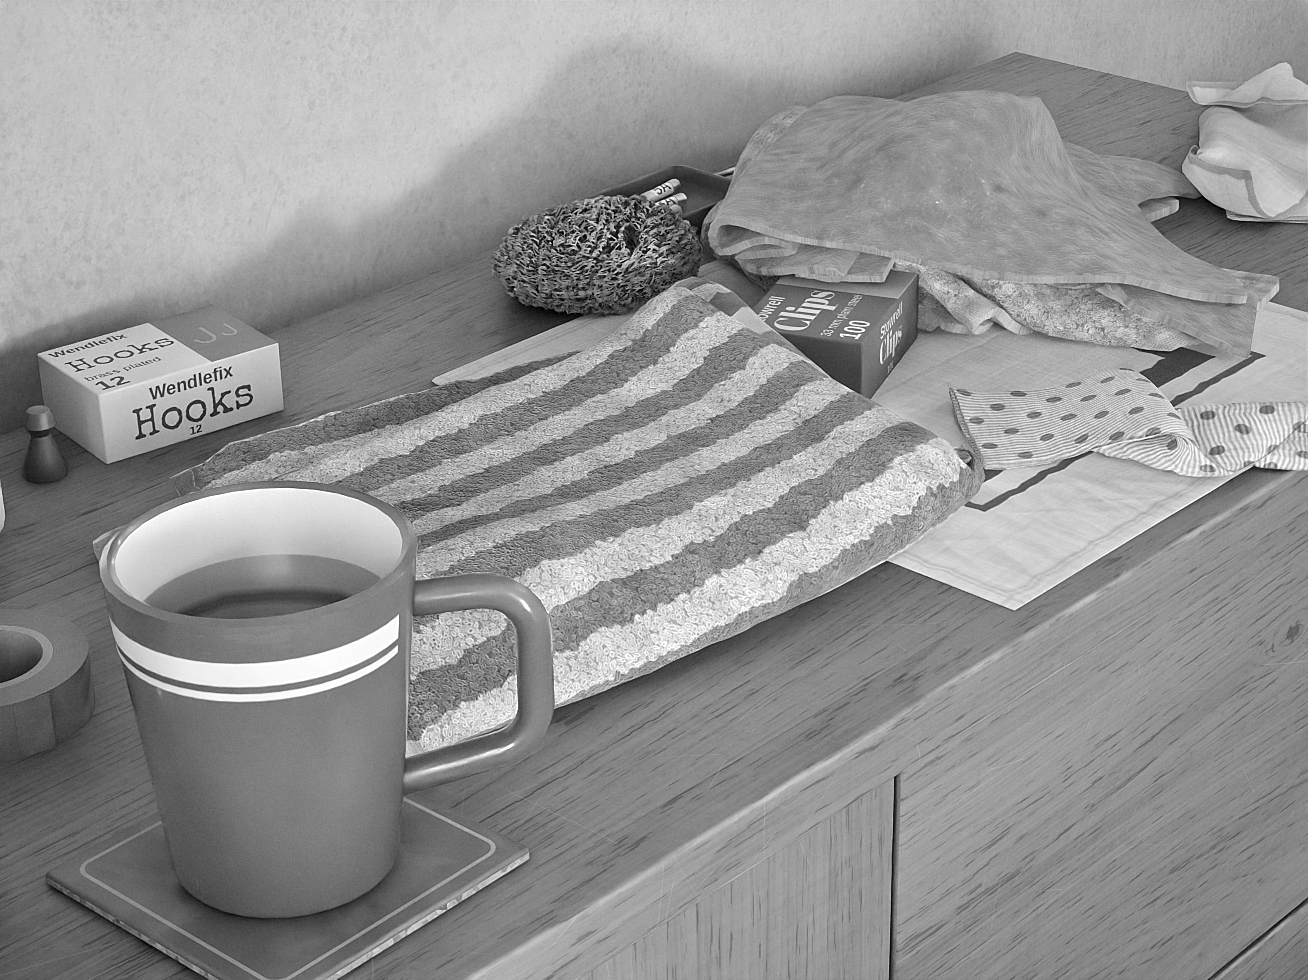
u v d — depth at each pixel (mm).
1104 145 1273
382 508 714
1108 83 1359
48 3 986
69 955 706
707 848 754
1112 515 922
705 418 923
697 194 1214
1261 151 1209
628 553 840
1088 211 1076
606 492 873
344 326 1090
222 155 1067
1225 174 1168
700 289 1009
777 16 1294
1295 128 1266
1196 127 1294
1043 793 901
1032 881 914
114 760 793
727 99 1284
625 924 736
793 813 781
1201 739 976
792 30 1305
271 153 1085
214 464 916
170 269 1065
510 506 864
